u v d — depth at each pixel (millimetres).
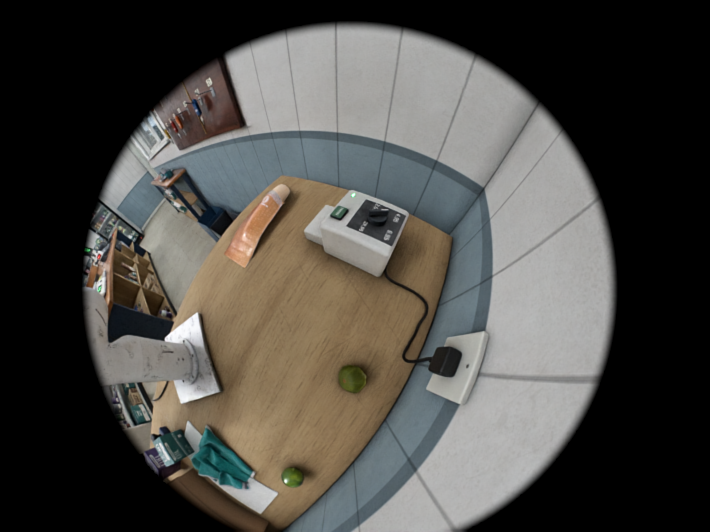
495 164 184
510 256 139
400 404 250
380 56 82
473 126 145
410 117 201
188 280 1268
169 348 191
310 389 275
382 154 329
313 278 348
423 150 265
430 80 101
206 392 234
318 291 339
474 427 81
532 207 97
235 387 262
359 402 268
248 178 634
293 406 260
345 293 339
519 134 91
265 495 144
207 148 445
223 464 156
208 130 307
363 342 308
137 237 1398
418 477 83
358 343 307
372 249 266
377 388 278
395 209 293
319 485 183
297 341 305
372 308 330
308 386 277
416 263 365
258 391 265
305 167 473
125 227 1095
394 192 431
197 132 309
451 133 189
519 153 106
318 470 203
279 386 273
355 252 299
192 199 1020
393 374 288
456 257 338
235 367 278
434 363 171
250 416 242
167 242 1477
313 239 361
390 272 356
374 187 449
